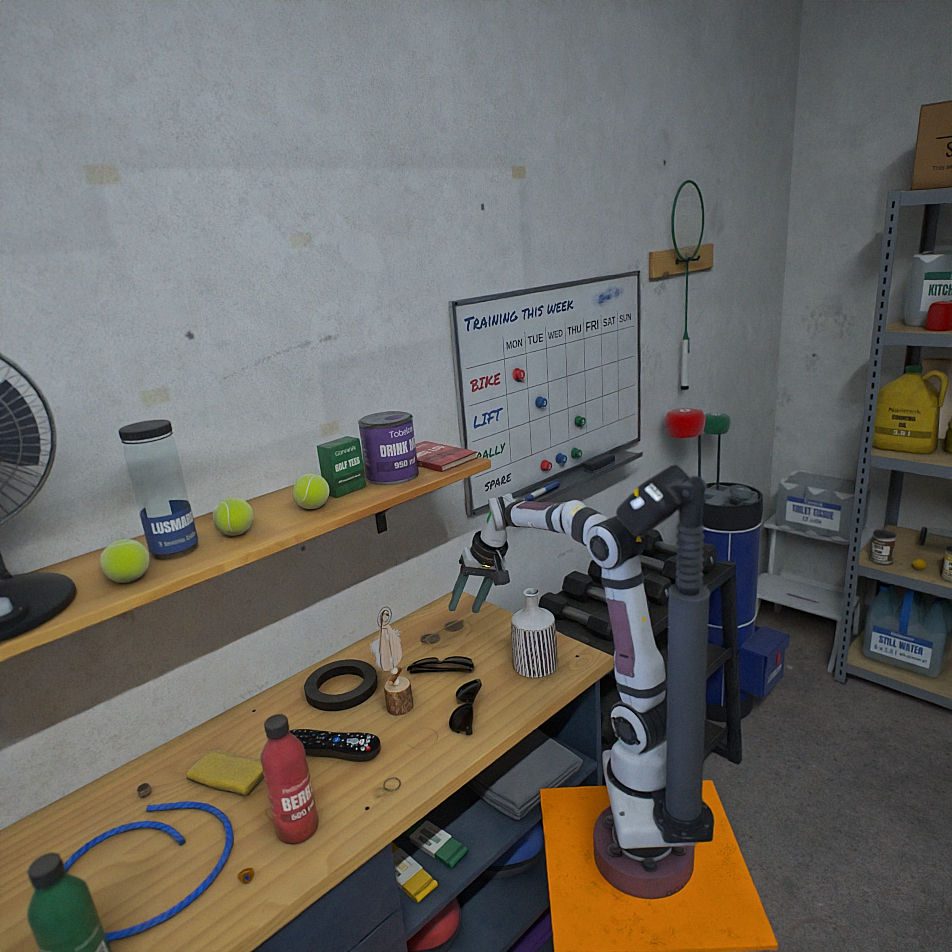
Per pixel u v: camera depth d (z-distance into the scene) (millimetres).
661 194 2176
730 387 2743
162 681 1333
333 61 1340
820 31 2559
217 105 1207
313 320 1414
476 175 1641
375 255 1488
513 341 1810
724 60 2282
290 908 1005
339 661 1532
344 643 1627
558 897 1164
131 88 1112
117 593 1036
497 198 1701
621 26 1899
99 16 1064
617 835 1082
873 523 2929
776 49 2502
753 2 2338
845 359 2822
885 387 2427
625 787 1135
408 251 1546
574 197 1896
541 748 1586
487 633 1634
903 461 2369
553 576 2155
